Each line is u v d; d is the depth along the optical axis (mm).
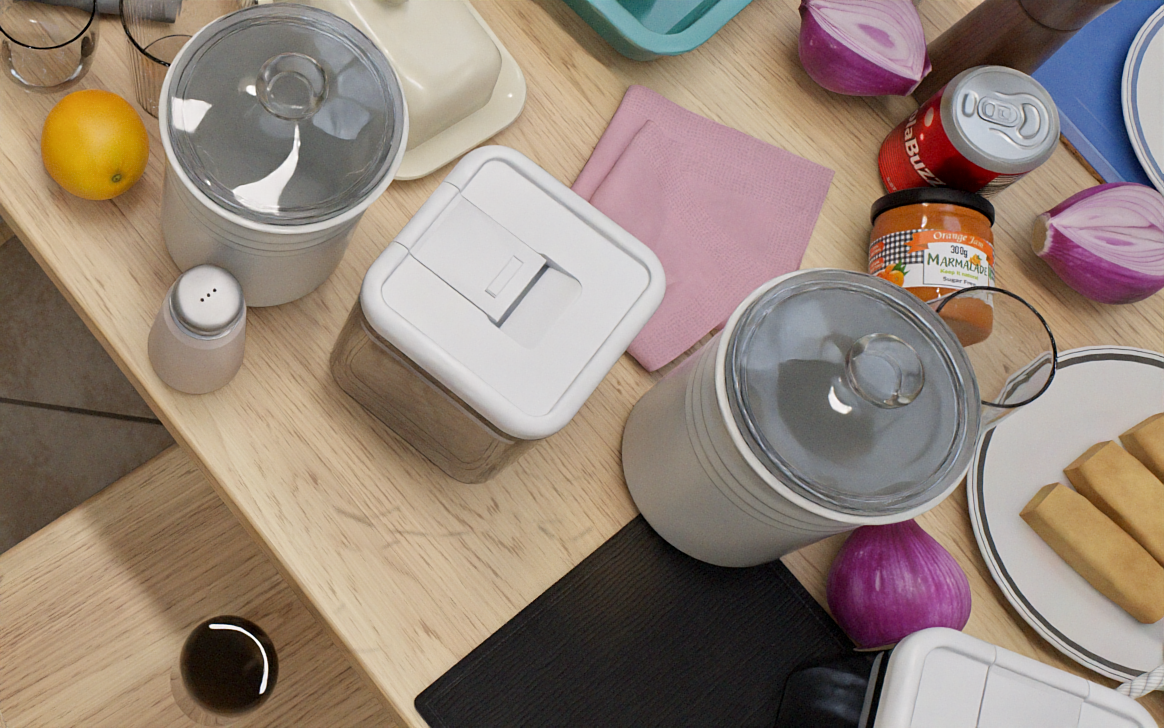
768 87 1040
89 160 957
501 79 1031
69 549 1236
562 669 918
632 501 953
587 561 938
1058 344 985
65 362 1754
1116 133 1024
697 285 983
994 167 930
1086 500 923
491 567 940
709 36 997
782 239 1004
